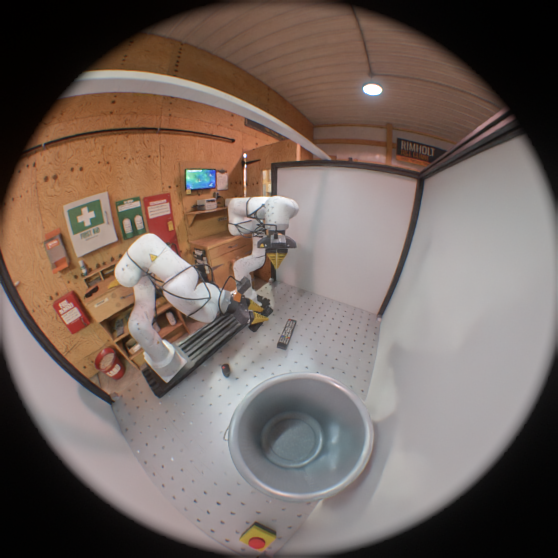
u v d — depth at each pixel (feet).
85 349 2.477
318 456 0.909
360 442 0.601
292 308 3.056
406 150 7.269
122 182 2.732
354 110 6.583
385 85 3.113
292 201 1.585
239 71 3.285
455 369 0.406
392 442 0.507
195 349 1.967
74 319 2.083
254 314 1.668
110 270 3.220
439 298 0.831
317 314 2.906
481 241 0.418
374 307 2.822
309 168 2.376
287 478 0.552
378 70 2.257
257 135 6.279
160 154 3.322
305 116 8.766
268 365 1.977
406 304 1.562
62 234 1.609
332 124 9.435
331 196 2.423
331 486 0.350
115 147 2.018
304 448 1.015
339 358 2.051
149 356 1.355
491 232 0.331
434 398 0.444
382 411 0.909
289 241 1.710
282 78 4.211
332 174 2.230
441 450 0.176
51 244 1.272
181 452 0.819
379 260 2.430
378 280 2.577
